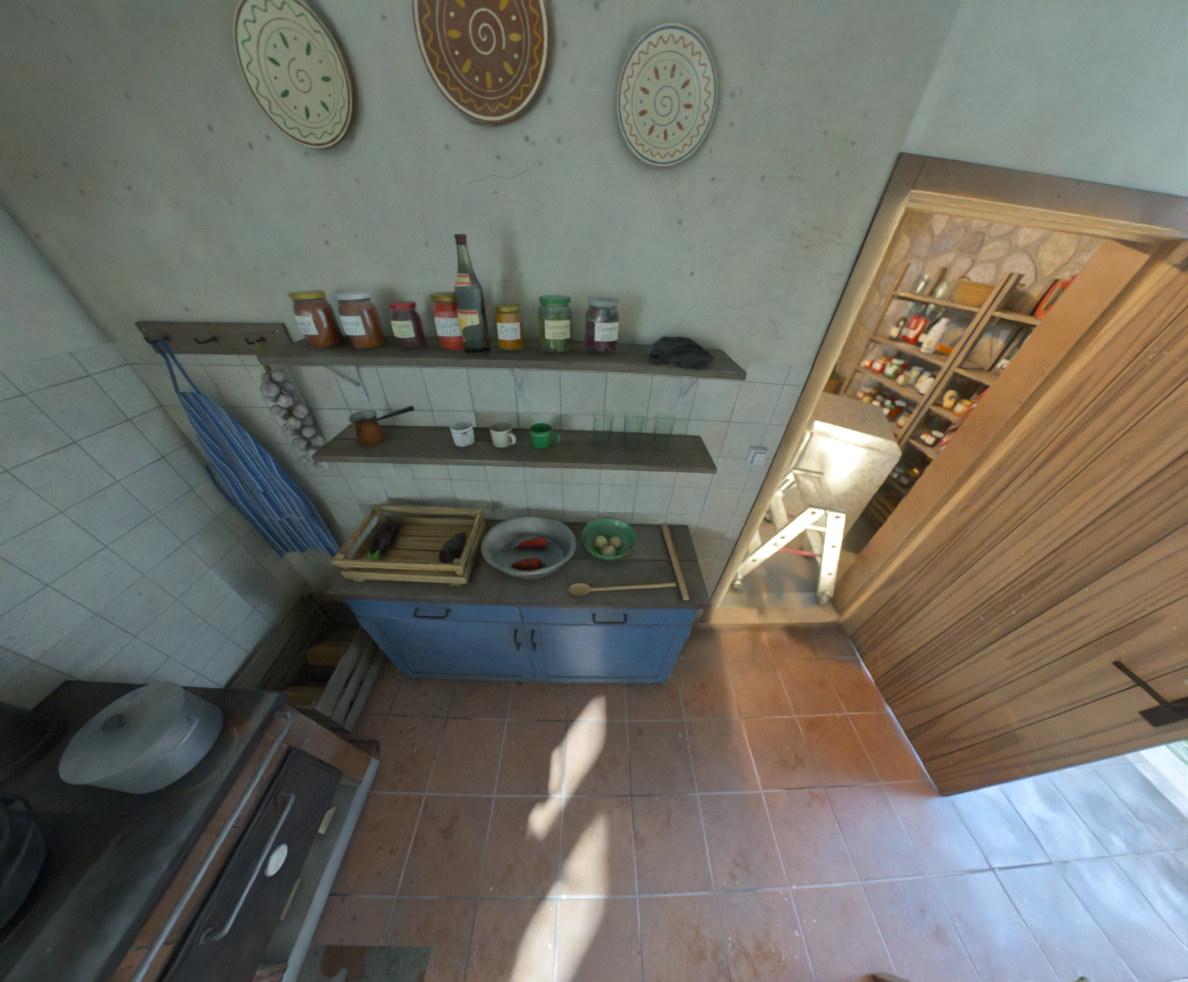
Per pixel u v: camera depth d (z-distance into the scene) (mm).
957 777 1323
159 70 618
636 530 1461
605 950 1035
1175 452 824
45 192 728
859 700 1711
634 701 1679
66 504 876
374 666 1662
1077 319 1045
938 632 1449
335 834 1153
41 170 703
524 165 742
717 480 1355
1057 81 645
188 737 705
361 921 1047
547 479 1339
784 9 593
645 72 642
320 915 1046
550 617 1250
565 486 1363
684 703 1680
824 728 1602
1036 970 1013
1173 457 828
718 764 1474
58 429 856
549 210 799
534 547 1319
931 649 1475
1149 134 693
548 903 1113
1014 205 775
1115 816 1334
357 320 808
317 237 815
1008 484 1209
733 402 1139
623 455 1075
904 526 1693
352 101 646
